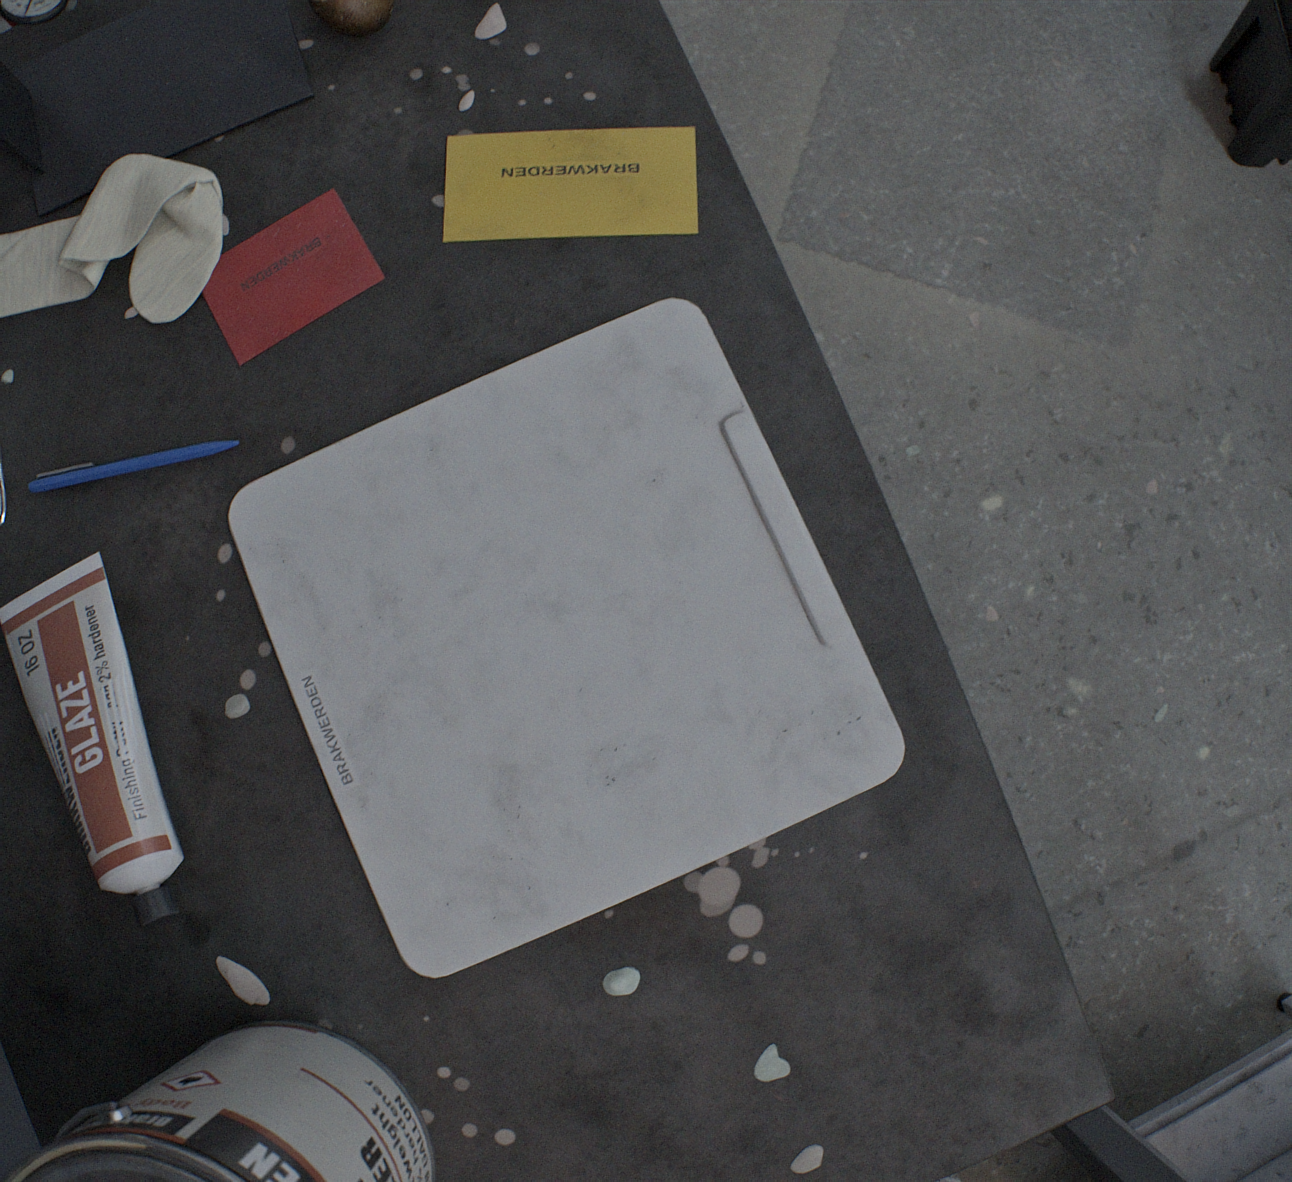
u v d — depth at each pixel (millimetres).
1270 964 1423
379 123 633
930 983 564
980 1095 555
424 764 576
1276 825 1451
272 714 584
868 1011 562
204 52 637
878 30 1623
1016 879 571
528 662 583
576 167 625
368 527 593
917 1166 549
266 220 625
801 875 572
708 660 583
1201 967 1424
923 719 583
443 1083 556
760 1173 549
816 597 583
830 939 567
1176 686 1480
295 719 584
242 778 579
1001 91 1608
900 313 1555
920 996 563
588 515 594
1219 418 1534
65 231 623
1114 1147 811
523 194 624
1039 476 1522
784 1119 554
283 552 591
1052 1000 562
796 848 574
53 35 647
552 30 642
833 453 604
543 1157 551
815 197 1581
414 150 630
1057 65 1613
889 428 1531
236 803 577
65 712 558
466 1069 558
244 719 584
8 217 628
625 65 638
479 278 618
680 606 587
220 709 584
